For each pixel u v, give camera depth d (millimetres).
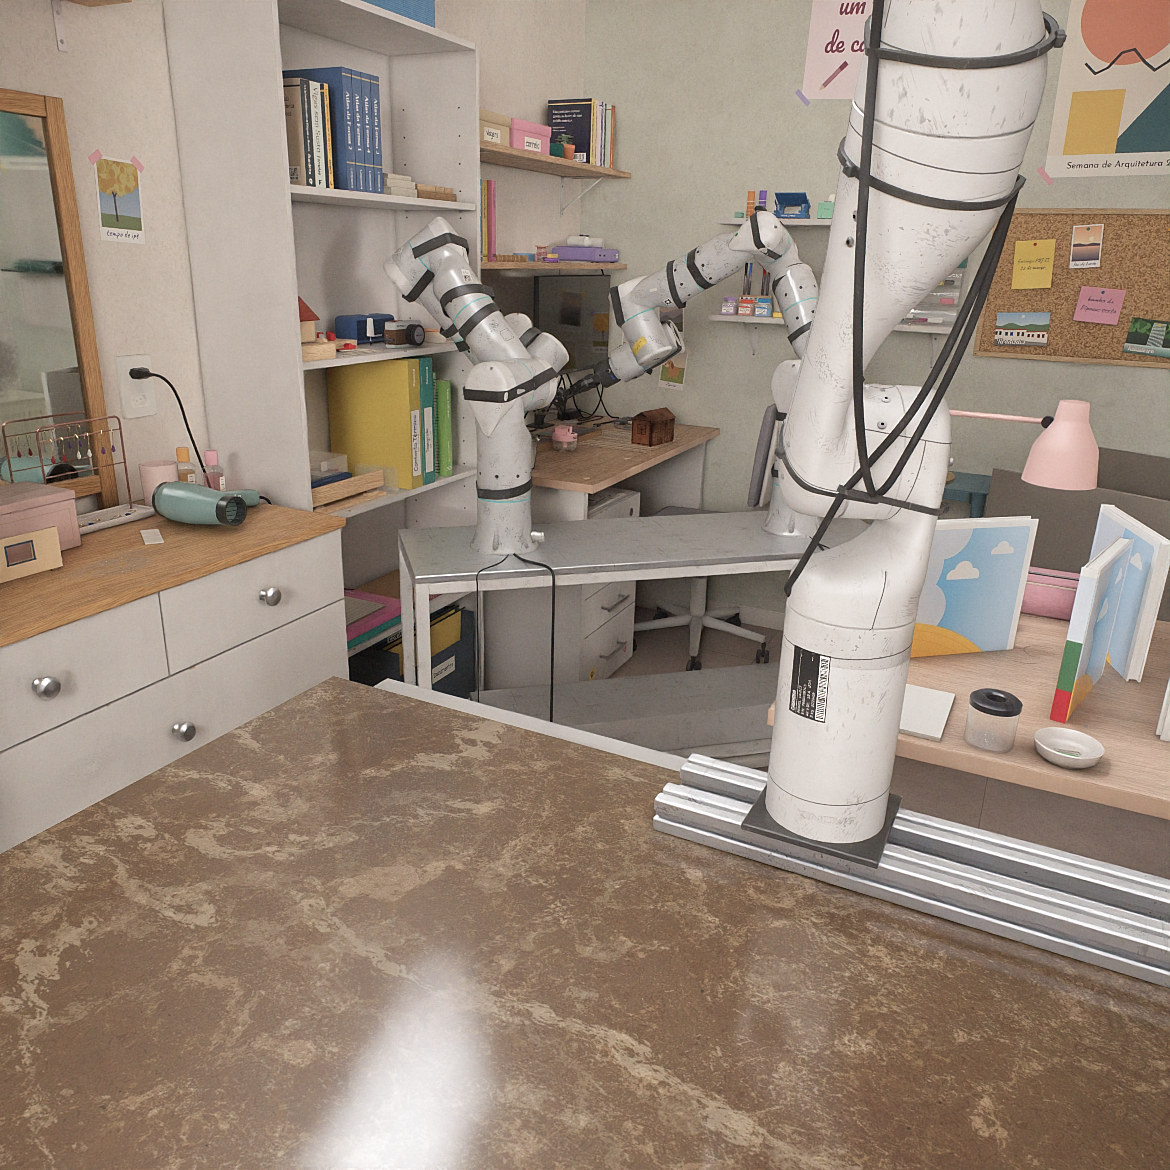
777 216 2990
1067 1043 574
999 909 658
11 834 1352
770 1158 495
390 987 603
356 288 2428
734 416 3433
